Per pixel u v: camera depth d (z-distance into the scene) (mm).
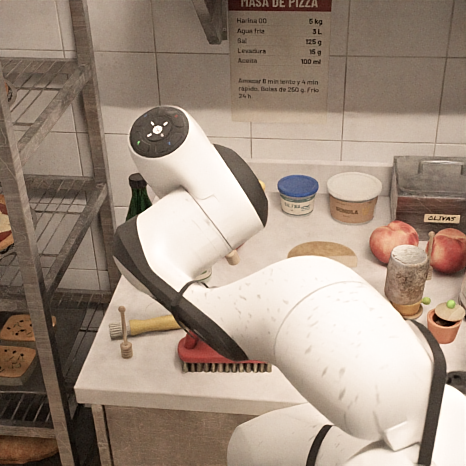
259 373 1327
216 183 855
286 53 1680
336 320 630
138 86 1766
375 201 1700
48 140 1870
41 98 1811
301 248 1595
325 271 682
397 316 646
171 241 850
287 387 1297
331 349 616
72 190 1940
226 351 731
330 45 1663
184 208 857
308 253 1577
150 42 1706
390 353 600
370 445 639
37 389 1770
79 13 1648
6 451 2024
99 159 1836
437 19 1608
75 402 1738
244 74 1718
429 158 1725
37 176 1901
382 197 1817
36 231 2022
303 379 636
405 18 1614
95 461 2294
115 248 869
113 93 1783
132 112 1803
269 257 1620
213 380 1315
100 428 1409
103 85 1775
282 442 888
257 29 1659
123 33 1702
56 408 1633
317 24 1639
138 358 1366
